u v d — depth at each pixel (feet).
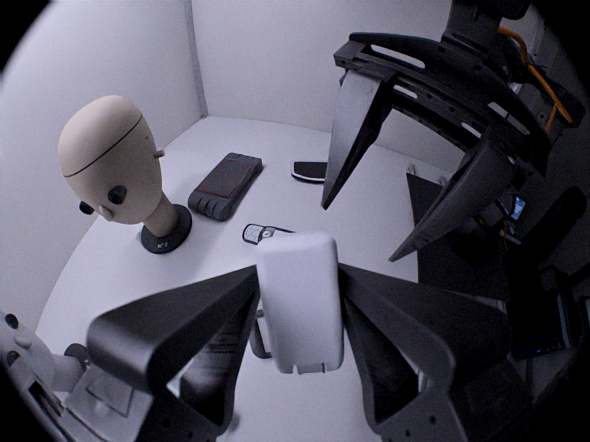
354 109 0.267
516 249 2.463
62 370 0.363
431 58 0.213
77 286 0.924
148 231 1.285
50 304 0.732
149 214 0.945
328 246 0.223
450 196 0.210
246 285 0.220
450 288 1.017
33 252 0.636
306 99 2.101
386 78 0.256
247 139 2.175
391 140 2.147
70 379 0.383
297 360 0.217
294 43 1.562
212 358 0.165
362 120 0.264
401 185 1.811
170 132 2.112
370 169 1.929
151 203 0.904
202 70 2.028
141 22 0.891
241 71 1.974
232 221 1.437
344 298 0.238
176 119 2.121
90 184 0.507
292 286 0.223
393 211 1.580
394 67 0.258
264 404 0.716
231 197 1.431
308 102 2.127
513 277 2.321
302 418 0.670
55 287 0.843
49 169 0.724
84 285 0.948
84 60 0.624
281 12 1.280
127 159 0.625
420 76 0.238
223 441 0.538
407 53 0.242
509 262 2.570
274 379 0.812
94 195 0.547
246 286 0.219
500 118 0.187
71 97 0.695
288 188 1.677
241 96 2.279
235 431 0.591
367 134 0.350
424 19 0.896
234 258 1.253
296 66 1.787
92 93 0.882
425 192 1.601
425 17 0.874
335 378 0.819
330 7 1.135
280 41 1.572
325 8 1.156
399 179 1.870
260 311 0.994
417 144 2.035
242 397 0.731
